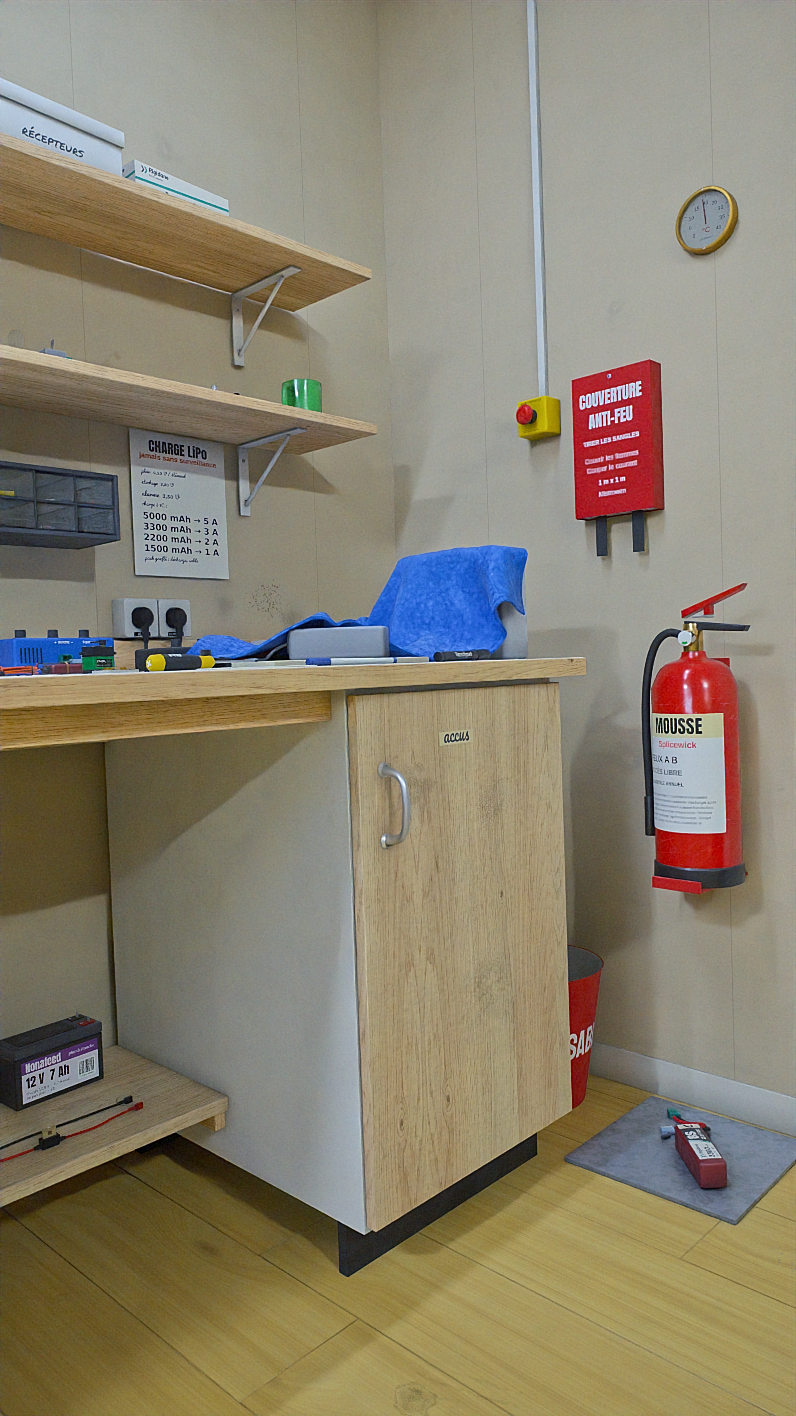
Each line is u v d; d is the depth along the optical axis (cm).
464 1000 143.6
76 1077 155.9
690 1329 123.4
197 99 192.0
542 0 196.3
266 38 204.3
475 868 145.5
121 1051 171.1
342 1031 132.7
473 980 145.1
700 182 175.3
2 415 163.9
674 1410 110.3
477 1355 120.2
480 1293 132.0
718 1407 110.6
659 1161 162.9
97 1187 162.8
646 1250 140.2
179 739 156.4
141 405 165.7
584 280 192.8
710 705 163.3
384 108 227.4
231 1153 152.1
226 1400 114.2
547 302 199.0
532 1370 117.3
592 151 190.1
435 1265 138.4
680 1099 186.1
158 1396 115.2
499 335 207.7
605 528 189.7
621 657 191.2
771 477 169.0
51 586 170.1
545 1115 158.1
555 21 194.4
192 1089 154.5
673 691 165.2
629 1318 125.9
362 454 224.0
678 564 181.9
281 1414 111.8
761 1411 109.8
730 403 173.4
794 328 165.1
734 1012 178.6
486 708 147.4
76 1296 134.4
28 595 167.1
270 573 204.8
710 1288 131.3
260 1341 124.1
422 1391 114.5
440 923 139.9
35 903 167.9
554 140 195.9
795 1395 111.9
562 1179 160.1
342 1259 136.9
